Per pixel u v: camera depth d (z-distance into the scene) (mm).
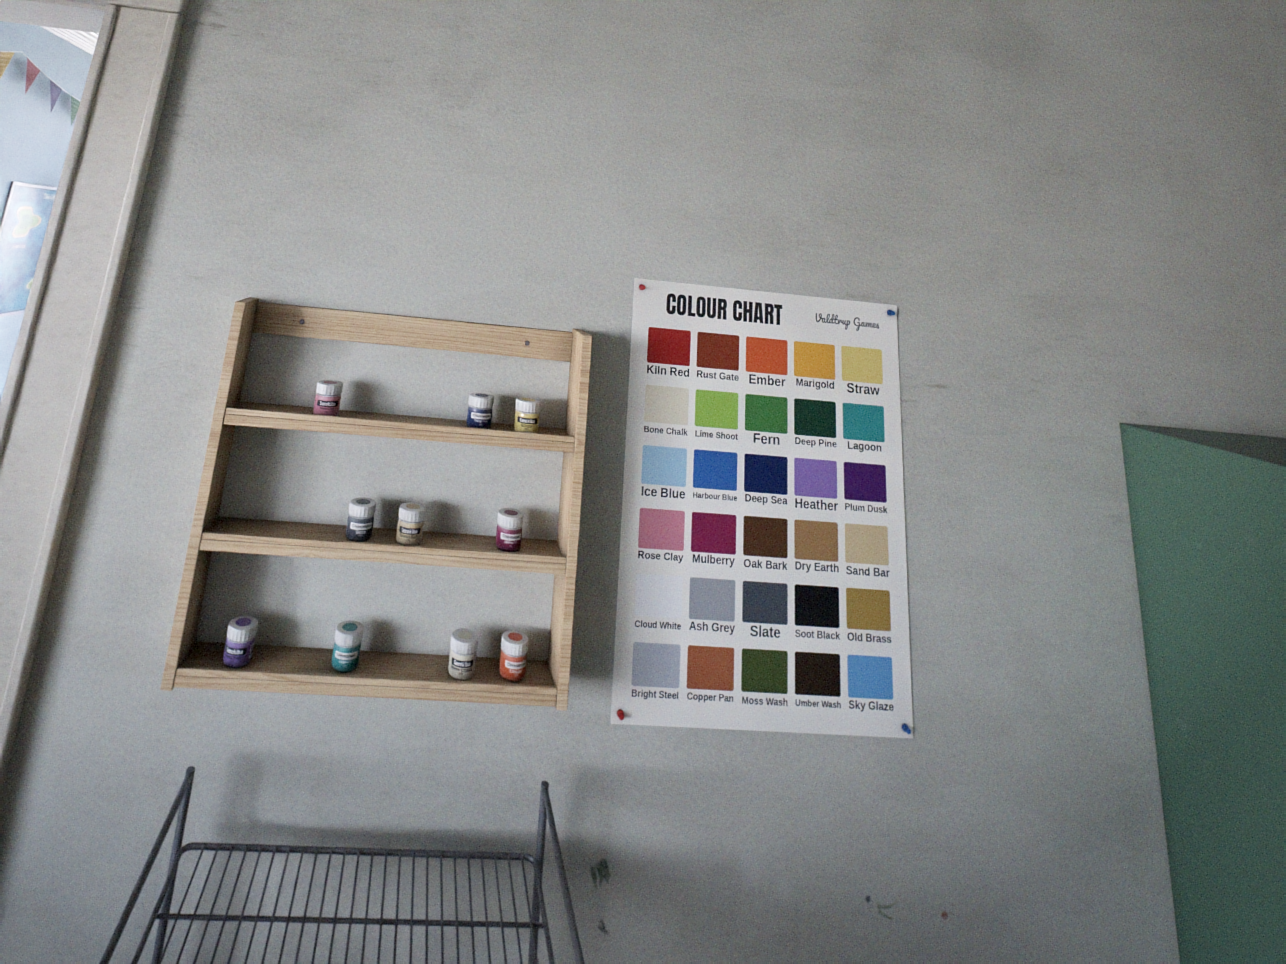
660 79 1097
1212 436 1006
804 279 1045
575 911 828
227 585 868
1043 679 947
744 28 1134
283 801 822
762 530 951
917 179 1104
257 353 936
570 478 887
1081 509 1008
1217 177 1166
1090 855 902
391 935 803
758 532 950
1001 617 960
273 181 993
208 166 988
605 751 870
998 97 1156
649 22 1118
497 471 934
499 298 988
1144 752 939
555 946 818
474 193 1021
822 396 1004
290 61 1037
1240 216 1153
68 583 850
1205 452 925
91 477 880
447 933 809
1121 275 1103
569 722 874
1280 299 1124
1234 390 1078
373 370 947
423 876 820
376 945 800
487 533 915
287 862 809
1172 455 965
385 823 828
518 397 959
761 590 933
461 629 864
